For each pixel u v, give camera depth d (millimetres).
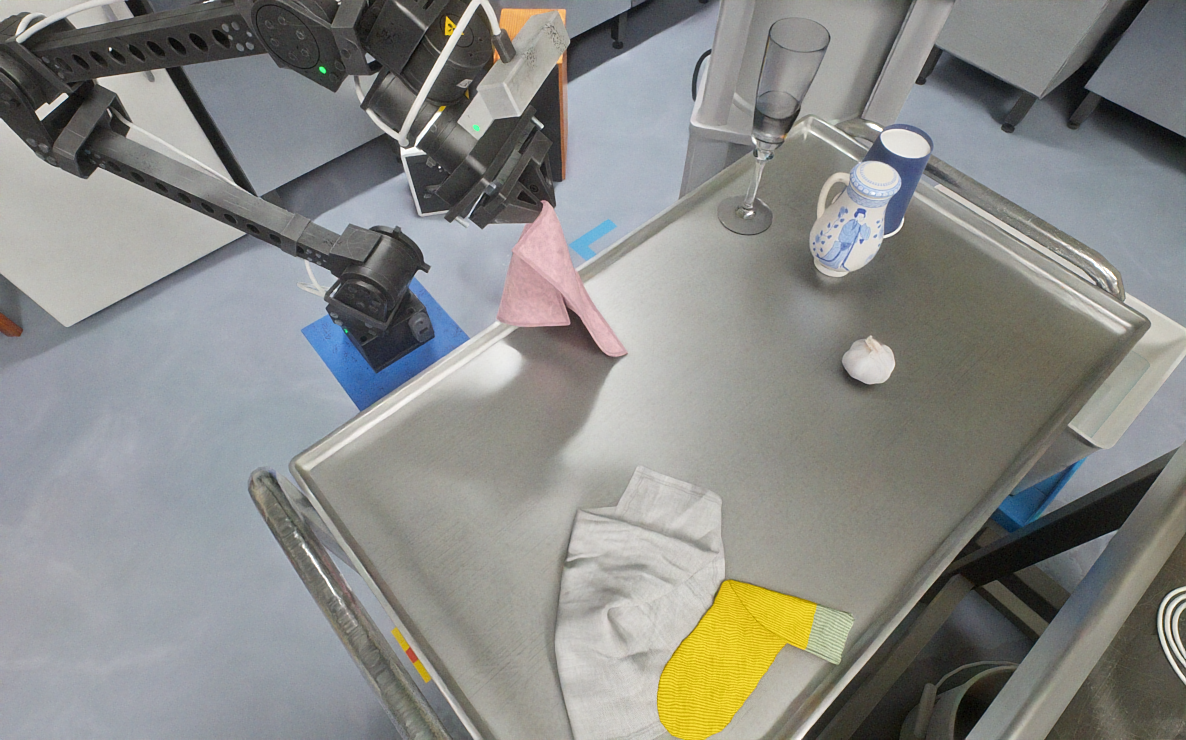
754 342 717
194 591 1372
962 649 1312
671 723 521
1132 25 1834
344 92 1712
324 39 460
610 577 557
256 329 1723
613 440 656
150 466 1520
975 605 1356
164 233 1673
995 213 779
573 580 566
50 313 1615
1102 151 2083
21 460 1528
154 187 731
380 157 2070
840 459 645
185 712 1254
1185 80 1815
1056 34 1840
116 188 1522
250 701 1264
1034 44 1895
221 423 1578
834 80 1296
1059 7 1798
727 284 760
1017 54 1943
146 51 550
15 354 1682
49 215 1464
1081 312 738
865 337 721
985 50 2003
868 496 625
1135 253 1859
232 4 503
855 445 653
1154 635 544
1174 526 573
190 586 1377
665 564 563
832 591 578
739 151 1520
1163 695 520
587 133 2130
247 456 1533
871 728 1239
